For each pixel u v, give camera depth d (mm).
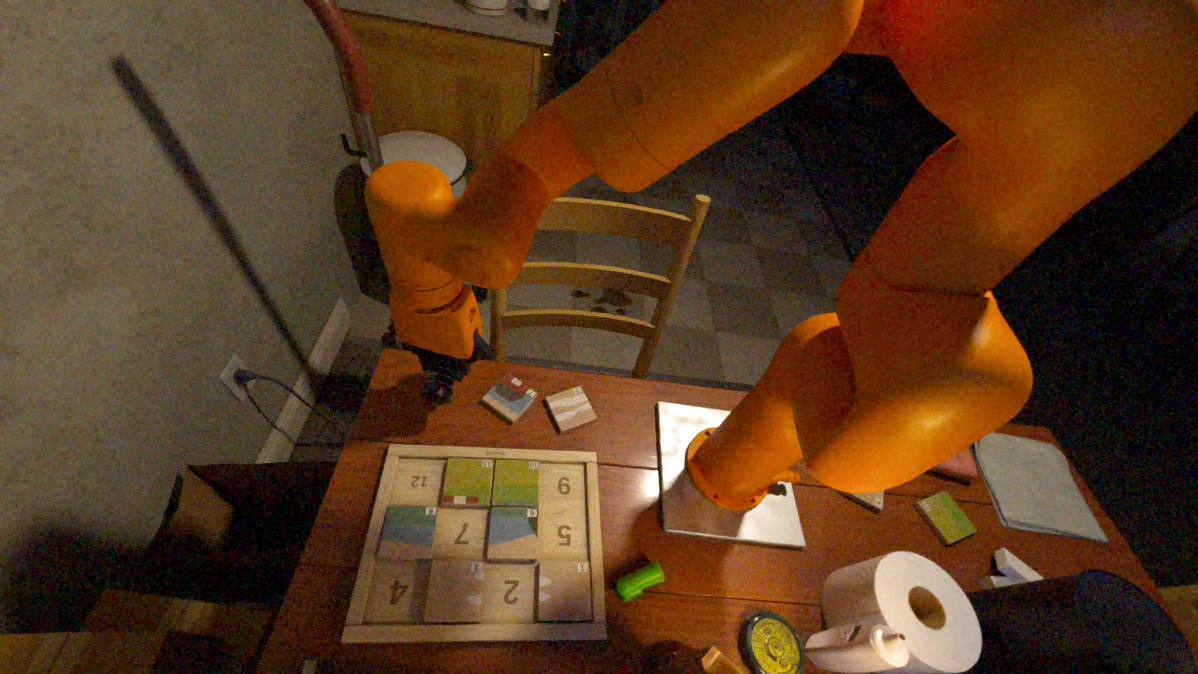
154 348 813
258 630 690
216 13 857
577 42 3623
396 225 375
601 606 524
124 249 731
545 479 615
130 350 765
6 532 612
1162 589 805
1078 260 2643
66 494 687
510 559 541
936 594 498
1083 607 480
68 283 651
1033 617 449
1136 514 1608
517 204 384
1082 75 183
